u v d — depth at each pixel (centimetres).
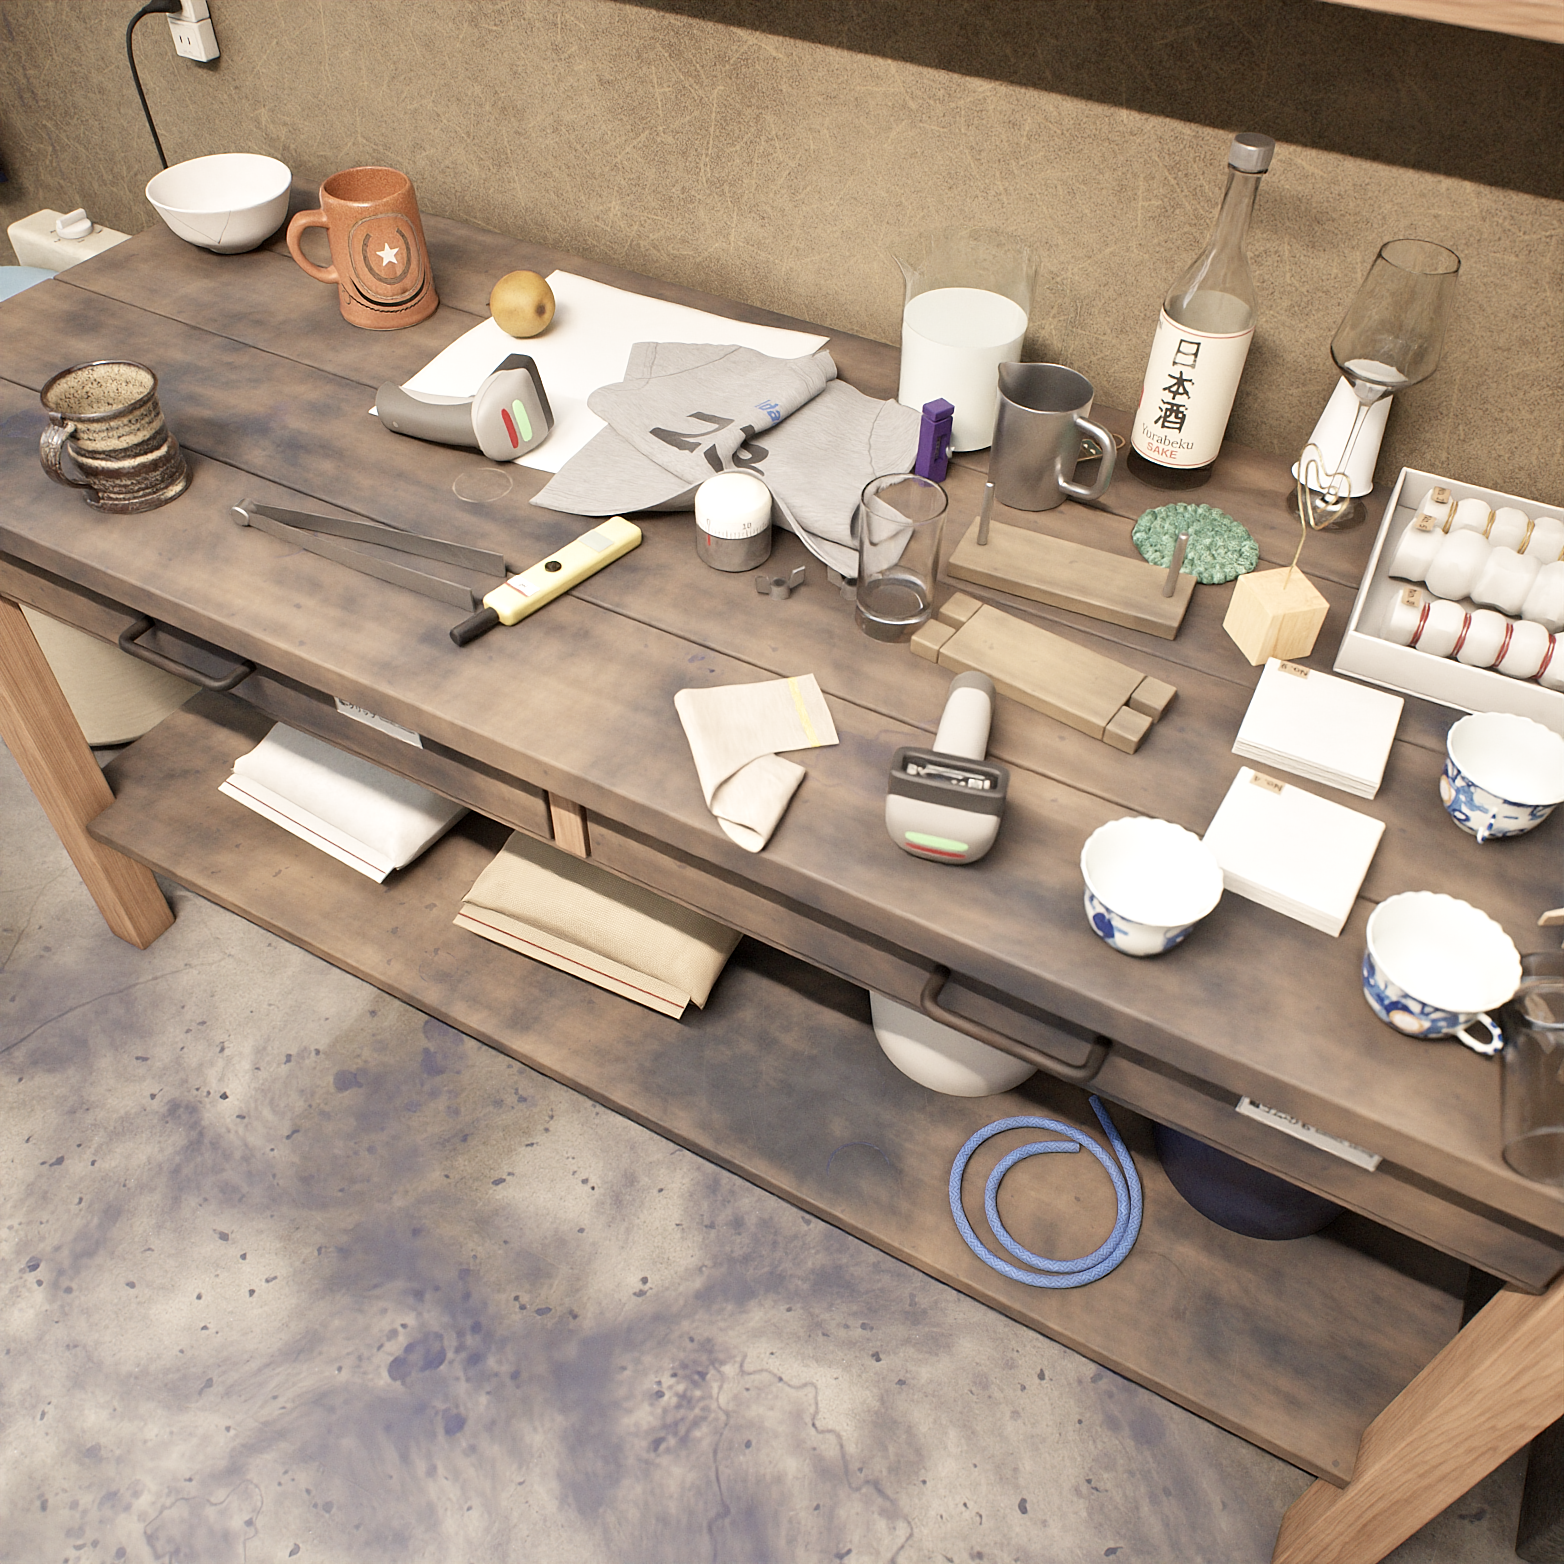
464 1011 147.2
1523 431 115.6
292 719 120.1
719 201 139.5
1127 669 101.8
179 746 174.0
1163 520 116.0
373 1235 154.9
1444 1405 100.1
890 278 135.6
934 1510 136.4
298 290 143.1
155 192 145.7
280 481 119.2
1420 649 103.9
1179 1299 126.9
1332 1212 126.0
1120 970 84.7
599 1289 151.3
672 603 108.6
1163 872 86.8
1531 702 98.5
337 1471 137.7
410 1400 142.6
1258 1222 127.9
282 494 117.8
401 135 154.1
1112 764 97.1
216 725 176.7
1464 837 92.9
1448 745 90.4
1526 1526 134.0
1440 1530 136.1
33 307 139.4
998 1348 147.7
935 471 119.6
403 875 160.1
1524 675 101.4
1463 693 100.5
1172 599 107.6
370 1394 142.9
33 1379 143.4
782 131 131.1
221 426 124.9
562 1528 134.6
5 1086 167.3
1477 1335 98.3
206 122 167.7
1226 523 116.3
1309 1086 79.3
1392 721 98.4
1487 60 100.1
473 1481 137.4
